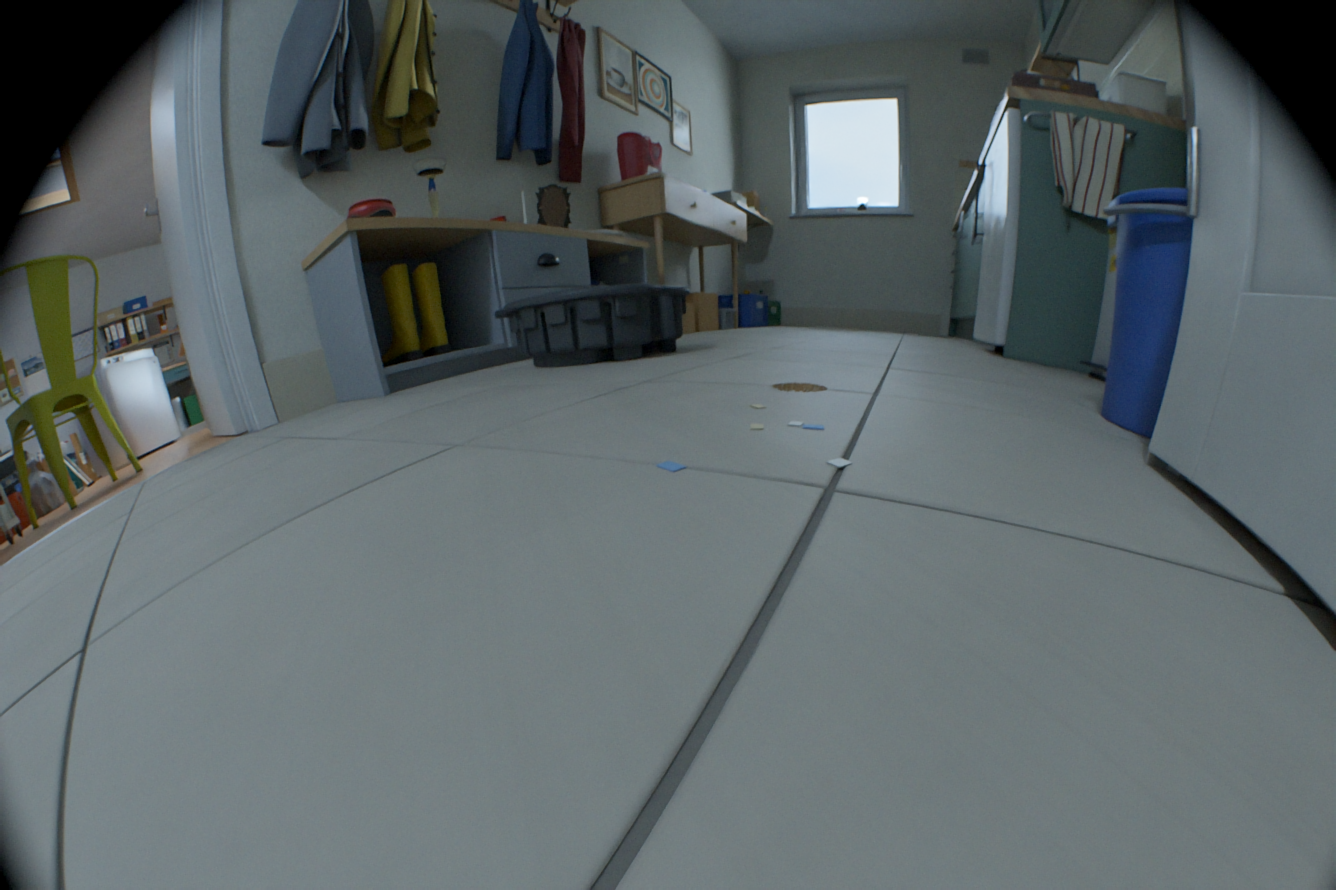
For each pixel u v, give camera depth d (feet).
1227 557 0.410
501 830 0.228
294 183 2.253
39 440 1.722
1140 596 0.370
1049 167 2.477
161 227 2.309
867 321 10.508
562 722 0.302
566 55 3.687
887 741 0.273
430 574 0.495
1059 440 0.932
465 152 3.591
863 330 8.986
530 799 0.248
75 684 0.280
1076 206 2.494
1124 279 0.953
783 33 6.403
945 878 0.186
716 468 0.759
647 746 0.283
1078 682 0.287
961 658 0.332
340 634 0.396
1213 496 0.511
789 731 0.289
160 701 0.285
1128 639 0.317
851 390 1.455
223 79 1.186
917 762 0.255
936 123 6.878
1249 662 0.248
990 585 0.417
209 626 0.407
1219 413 0.486
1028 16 3.607
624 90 5.185
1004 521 0.553
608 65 4.667
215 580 0.518
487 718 0.305
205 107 1.204
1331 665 0.194
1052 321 3.264
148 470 2.808
